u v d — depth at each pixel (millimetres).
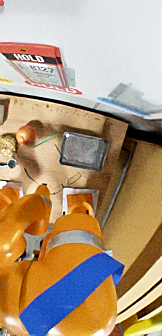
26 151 591
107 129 572
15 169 616
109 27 71
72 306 67
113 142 591
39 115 542
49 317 60
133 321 1123
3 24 75
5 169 614
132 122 625
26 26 80
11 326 61
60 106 534
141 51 90
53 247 129
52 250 125
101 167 602
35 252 1773
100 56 120
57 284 83
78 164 612
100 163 613
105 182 653
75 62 147
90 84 223
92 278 88
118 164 1234
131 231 731
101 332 57
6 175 625
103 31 78
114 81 180
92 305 69
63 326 58
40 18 70
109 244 966
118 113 514
